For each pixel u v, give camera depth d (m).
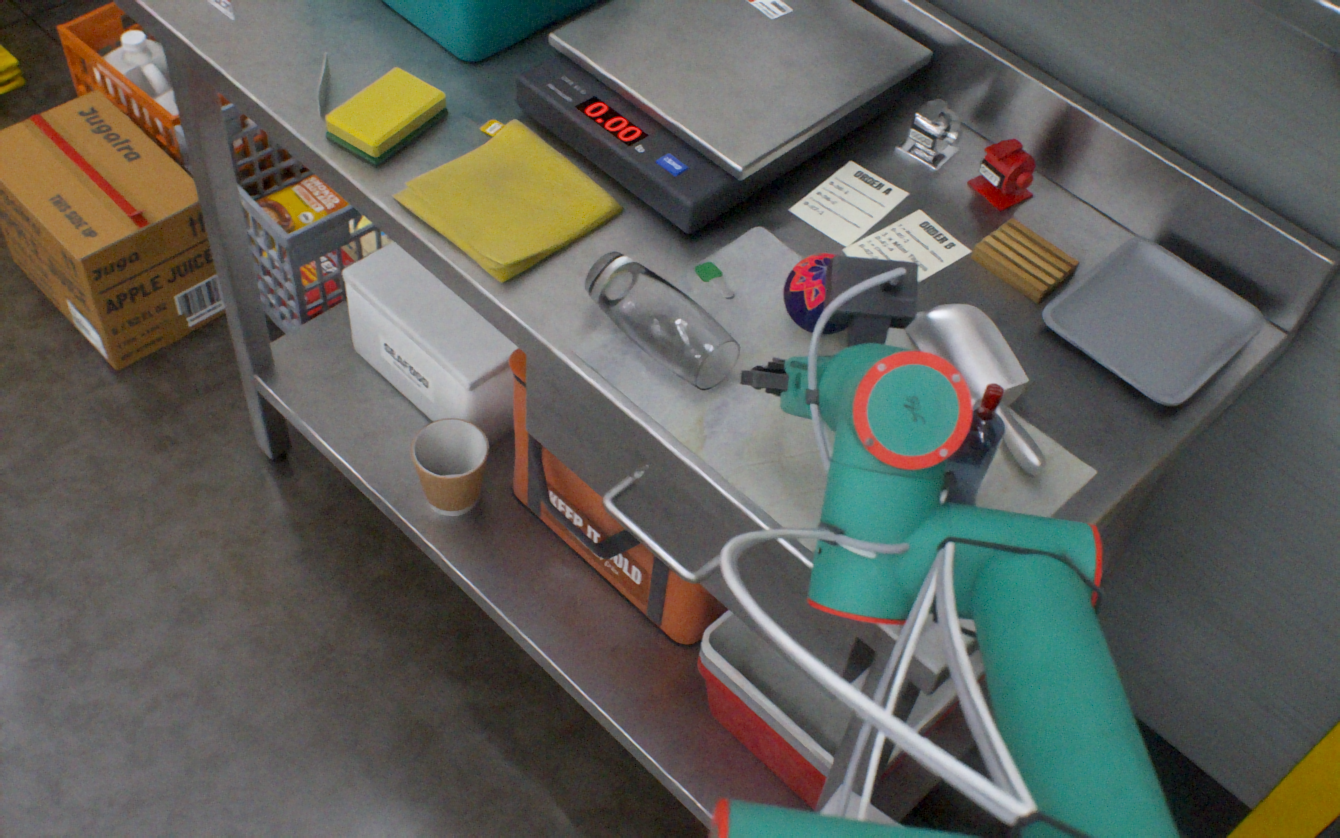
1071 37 1.471
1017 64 1.496
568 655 1.882
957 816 2.040
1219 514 1.678
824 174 1.514
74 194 2.281
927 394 0.955
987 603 0.928
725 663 1.692
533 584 1.945
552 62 1.512
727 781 1.792
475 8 1.522
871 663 1.359
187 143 1.805
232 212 1.891
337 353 2.167
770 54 1.516
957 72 1.551
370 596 2.181
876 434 0.955
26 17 2.958
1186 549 1.748
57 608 2.123
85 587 2.149
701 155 1.441
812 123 1.452
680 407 1.299
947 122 1.501
